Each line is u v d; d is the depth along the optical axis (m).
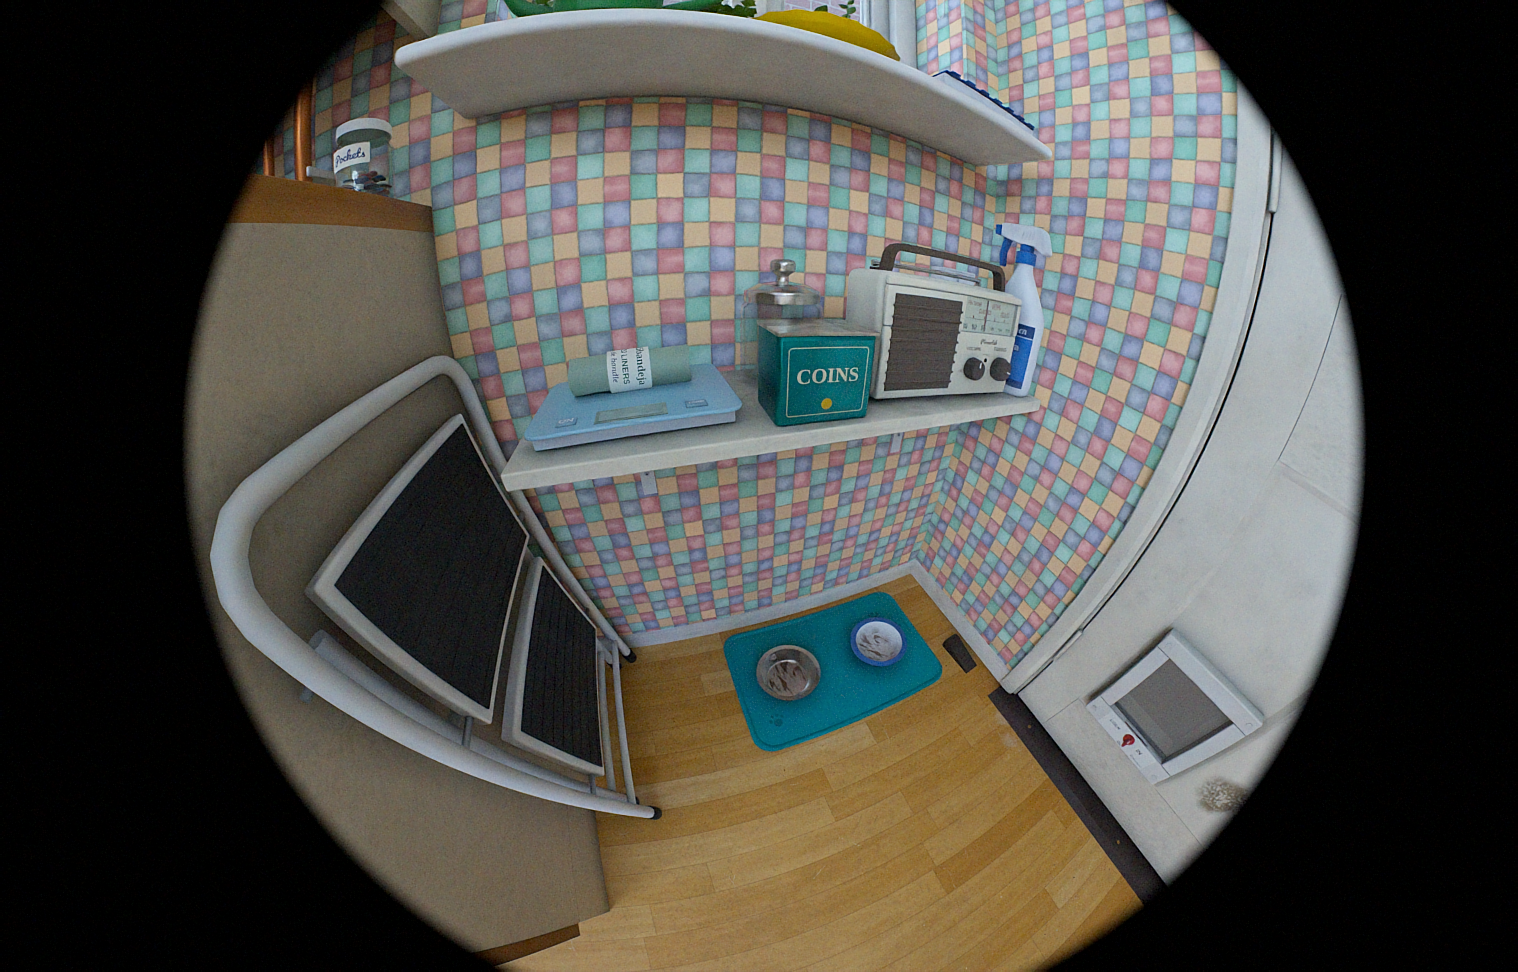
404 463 0.232
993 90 0.367
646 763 0.470
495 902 0.093
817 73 0.241
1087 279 0.372
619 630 0.672
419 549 0.195
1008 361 0.418
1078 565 0.448
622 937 0.178
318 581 0.093
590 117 0.269
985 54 0.325
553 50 0.151
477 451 0.334
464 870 0.094
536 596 0.383
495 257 0.310
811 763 0.493
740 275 0.434
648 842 0.335
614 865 0.286
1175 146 0.168
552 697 0.308
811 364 0.311
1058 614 0.480
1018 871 0.238
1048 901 0.170
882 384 0.377
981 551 0.682
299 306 0.098
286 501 0.091
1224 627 0.195
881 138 0.384
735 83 0.266
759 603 0.770
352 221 0.131
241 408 0.060
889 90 0.258
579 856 0.249
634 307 0.408
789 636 0.763
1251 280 0.143
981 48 0.318
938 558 0.826
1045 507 0.519
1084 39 0.186
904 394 0.392
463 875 0.089
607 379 0.334
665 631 0.710
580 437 0.286
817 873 0.305
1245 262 0.143
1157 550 0.310
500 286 0.329
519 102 0.215
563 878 0.191
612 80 0.226
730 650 0.723
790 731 0.553
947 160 0.425
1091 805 0.288
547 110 0.245
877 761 0.487
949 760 0.466
